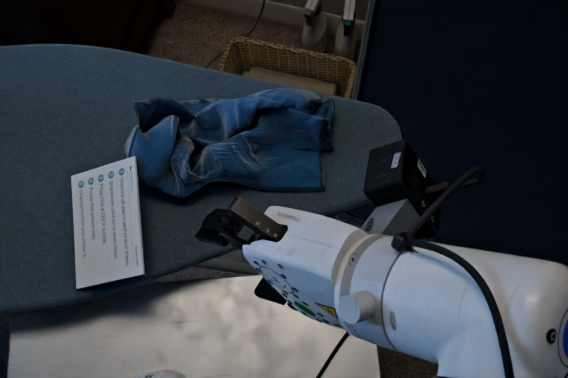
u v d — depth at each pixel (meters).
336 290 0.446
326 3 1.694
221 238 0.532
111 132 0.864
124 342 0.827
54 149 0.858
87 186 0.811
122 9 1.533
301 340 0.822
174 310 0.839
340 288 0.444
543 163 1.210
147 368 0.815
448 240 1.554
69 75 0.895
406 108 1.180
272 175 0.828
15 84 0.892
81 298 0.793
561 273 0.360
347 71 1.580
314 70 1.619
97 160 0.851
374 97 1.177
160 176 0.797
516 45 0.985
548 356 0.347
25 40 1.279
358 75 1.149
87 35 1.393
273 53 1.598
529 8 0.920
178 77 0.890
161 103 0.828
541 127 1.127
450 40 1.011
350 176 0.835
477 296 0.368
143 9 1.635
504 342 0.345
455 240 1.547
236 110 0.805
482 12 0.949
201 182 0.807
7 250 0.813
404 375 1.493
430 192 0.509
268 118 0.812
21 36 1.267
